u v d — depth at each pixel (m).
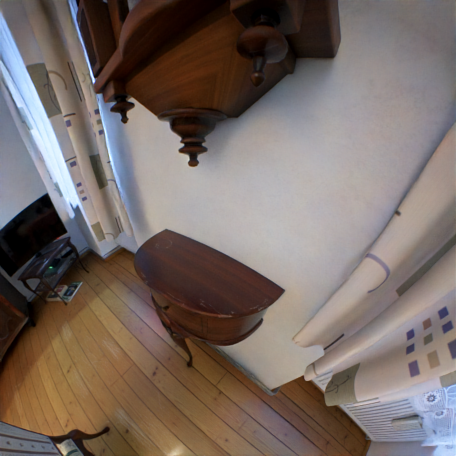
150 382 1.090
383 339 0.201
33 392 0.988
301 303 0.418
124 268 1.533
